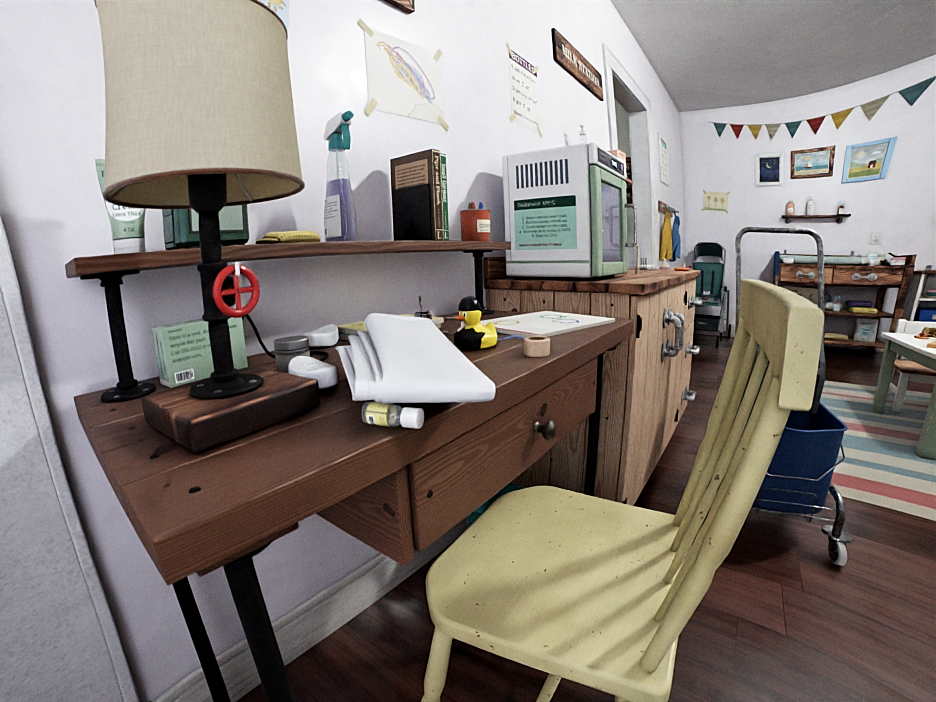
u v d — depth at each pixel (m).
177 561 0.232
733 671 0.759
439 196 0.900
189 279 0.661
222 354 0.406
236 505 0.266
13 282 0.452
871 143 3.169
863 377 2.646
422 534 0.437
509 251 1.294
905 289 2.874
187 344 0.566
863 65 2.937
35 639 0.505
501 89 1.325
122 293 0.575
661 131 3.362
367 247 0.749
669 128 3.677
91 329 0.543
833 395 2.320
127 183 0.287
